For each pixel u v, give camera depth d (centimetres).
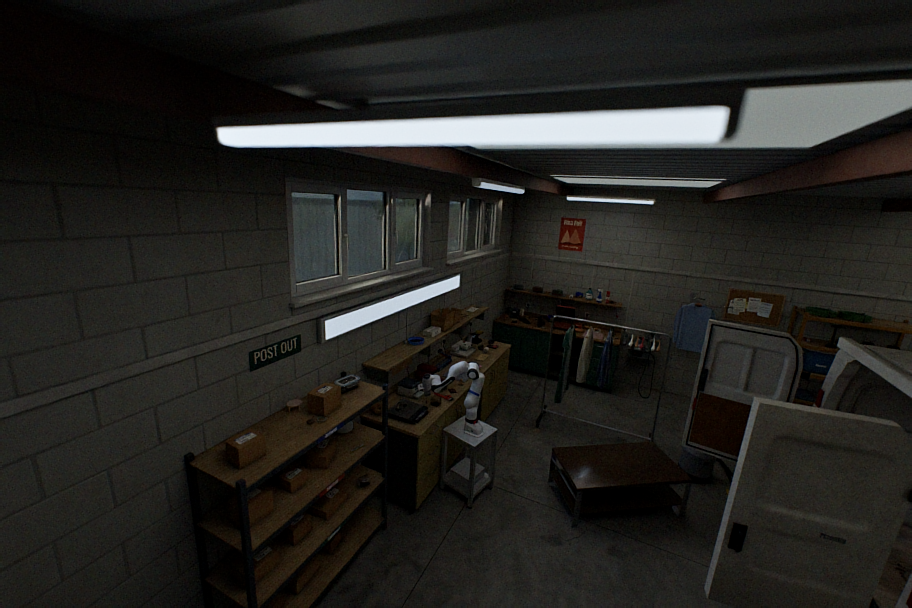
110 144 168.3
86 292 168.3
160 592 217.7
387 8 72.8
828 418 199.8
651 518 375.4
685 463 433.1
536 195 673.4
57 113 152.0
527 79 113.7
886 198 486.8
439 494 390.4
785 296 548.2
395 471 360.0
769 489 217.1
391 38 87.7
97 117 163.0
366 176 323.0
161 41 96.3
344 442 309.5
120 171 172.9
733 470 453.6
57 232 157.2
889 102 107.2
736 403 365.3
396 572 306.5
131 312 184.7
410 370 440.9
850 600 215.5
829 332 536.8
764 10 65.9
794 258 537.7
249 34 88.8
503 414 545.8
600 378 472.0
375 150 172.5
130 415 191.0
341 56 99.5
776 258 546.3
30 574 165.5
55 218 156.0
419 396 399.4
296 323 274.2
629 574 316.2
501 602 288.1
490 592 295.0
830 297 529.1
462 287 540.3
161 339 198.4
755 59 90.9
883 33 71.5
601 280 654.2
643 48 84.4
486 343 568.2
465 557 322.9
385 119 79.5
